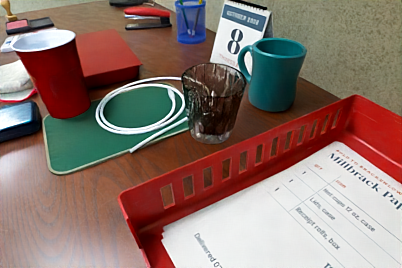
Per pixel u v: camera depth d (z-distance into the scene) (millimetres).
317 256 238
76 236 261
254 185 307
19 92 482
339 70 462
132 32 766
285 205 282
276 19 550
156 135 377
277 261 235
